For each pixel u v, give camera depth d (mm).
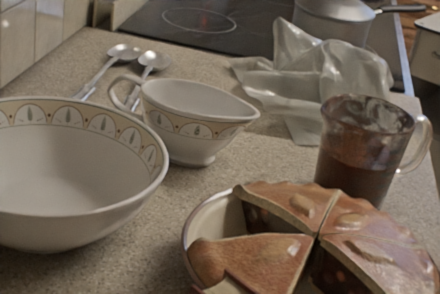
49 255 645
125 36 1217
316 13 1244
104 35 1205
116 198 709
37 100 746
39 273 620
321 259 631
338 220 645
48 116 752
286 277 570
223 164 855
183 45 1234
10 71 962
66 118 756
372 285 586
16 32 952
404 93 1191
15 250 643
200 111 872
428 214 823
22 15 959
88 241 608
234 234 703
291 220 651
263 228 688
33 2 986
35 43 1027
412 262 624
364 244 616
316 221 642
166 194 772
